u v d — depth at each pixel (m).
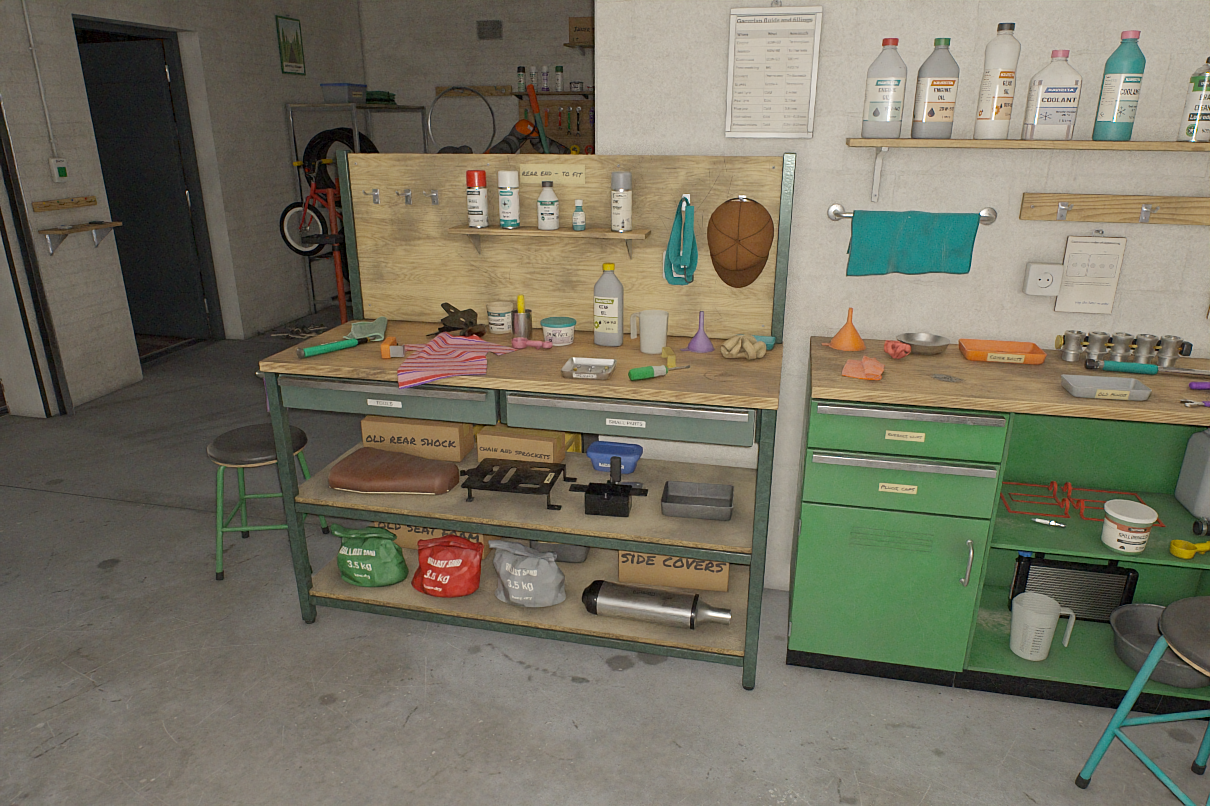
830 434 1.979
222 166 5.418
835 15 2.084
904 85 1.985
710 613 2.253
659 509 2.275
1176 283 2.107
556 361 2.192
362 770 1.930
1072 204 2.023
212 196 5.458
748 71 2.168
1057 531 2.073
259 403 4.468
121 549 2.933
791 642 2.200
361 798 1.849
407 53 6.935
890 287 2.279
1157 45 1.943
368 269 2.599
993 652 2.178
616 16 2.206
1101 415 1.789
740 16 2.127
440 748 2.000
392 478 2.371
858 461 1.959
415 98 7.051
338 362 2.187
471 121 7.005
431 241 2.516
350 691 2.201
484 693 2.195
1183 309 2.123
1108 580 2.259
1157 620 2.231
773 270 2.305
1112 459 2.287
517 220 2.366
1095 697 2.124
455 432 2.559
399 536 2.696
